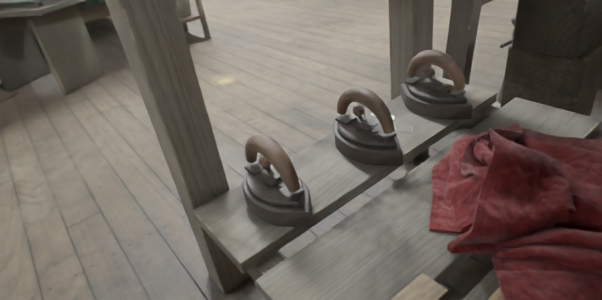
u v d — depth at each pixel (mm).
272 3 2861
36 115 1672
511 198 488
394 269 495
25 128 1573
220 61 1938
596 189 511
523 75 917
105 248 924
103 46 2485
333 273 502
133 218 1004
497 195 491
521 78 924
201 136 618
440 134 752
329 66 1690
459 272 738
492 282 460
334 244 543
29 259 927
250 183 616
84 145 1380
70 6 1806
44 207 1097
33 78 2077
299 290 487
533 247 452
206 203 657
